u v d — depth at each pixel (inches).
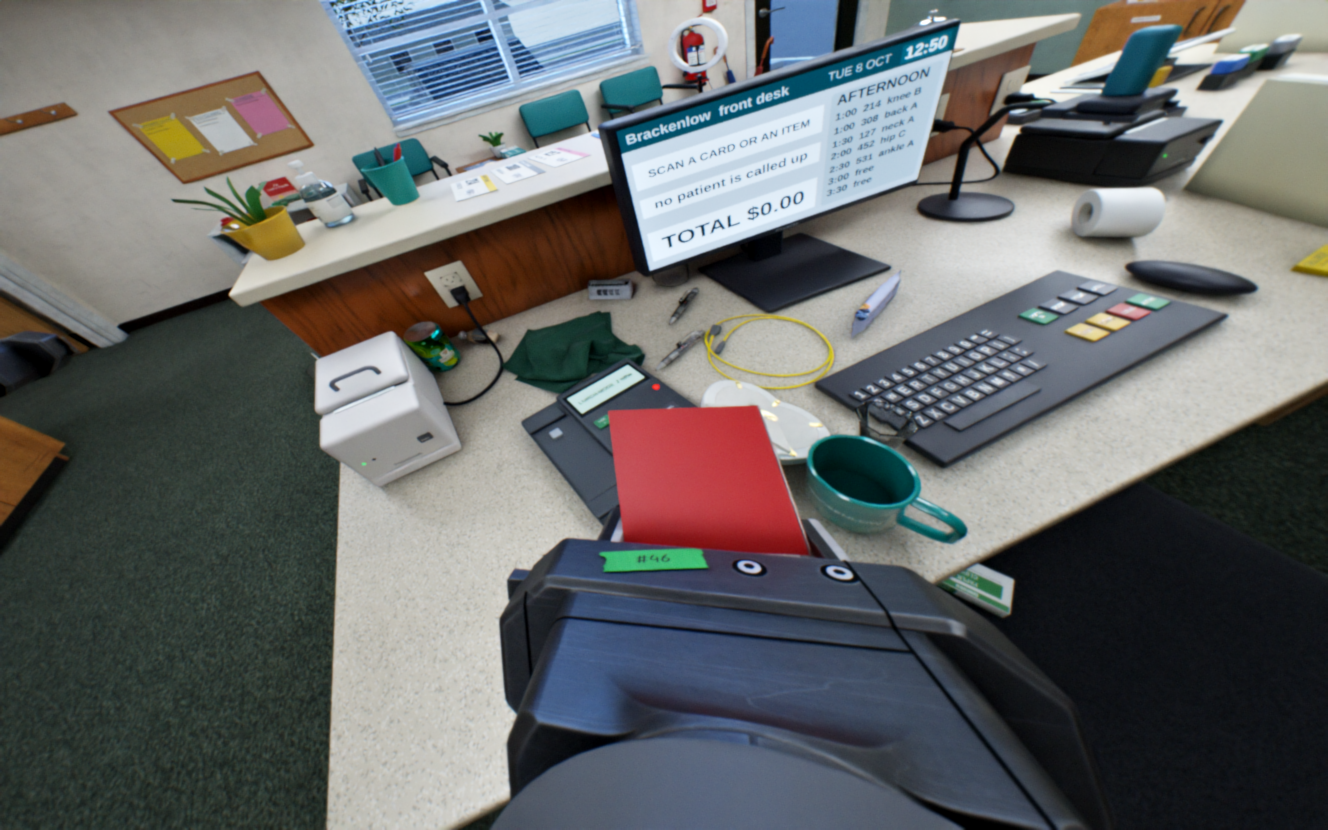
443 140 114.05
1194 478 35.17
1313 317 19.52
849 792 1.98
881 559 15.75
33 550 58.51
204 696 38.78
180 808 32.78
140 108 90.66
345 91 100.80
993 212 30.96
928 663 3.32
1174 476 35.59
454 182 34.40
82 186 95.83
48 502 66.11
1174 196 28.53
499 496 21.60
